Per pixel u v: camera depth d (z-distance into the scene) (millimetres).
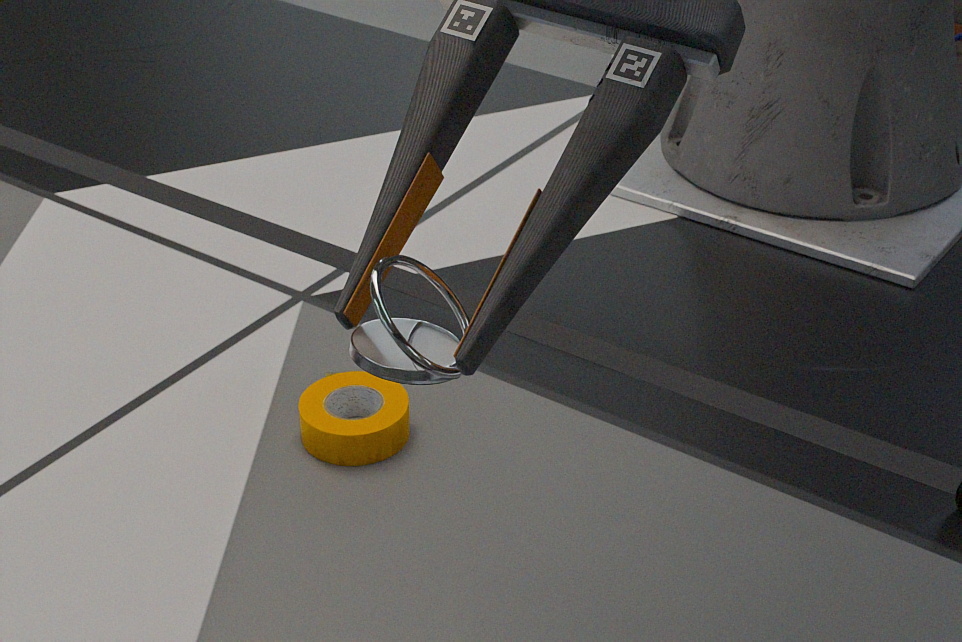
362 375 938
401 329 532
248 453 910
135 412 946
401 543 841
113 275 1085
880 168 1128
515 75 1377
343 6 1523
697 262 1095
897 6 1076
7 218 1157
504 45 559
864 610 794
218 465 900
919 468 893
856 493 874
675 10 526
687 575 817
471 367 506
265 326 1027
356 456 895
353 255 1106
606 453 907
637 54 525
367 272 525
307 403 913
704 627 784
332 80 1370
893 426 928
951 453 905
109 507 868
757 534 845
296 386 968
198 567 825
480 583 813
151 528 853
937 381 968
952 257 1098
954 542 838
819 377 972
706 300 1051
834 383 967
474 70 547
